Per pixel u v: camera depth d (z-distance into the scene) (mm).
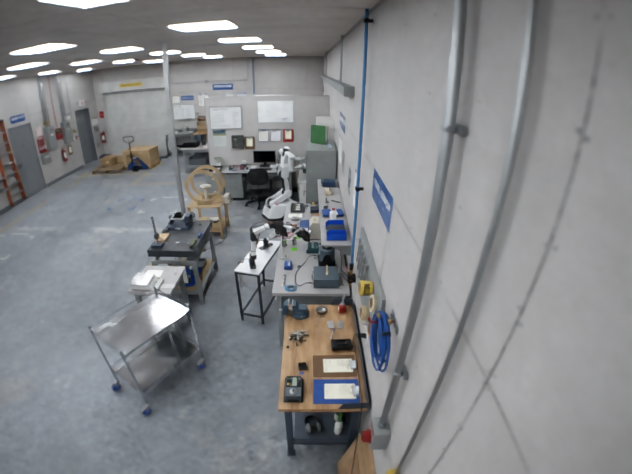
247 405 3114
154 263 4231
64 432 2575
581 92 452
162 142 12126
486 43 738
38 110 8384
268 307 4337
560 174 526
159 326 2931
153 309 3142
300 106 7584
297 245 4300
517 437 583
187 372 3454
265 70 11047
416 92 1334
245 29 3322
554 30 488
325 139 5545
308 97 7486
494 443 666
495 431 672
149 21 2331
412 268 1432
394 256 1750
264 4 2012
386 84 1870
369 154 2488
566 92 488
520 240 656
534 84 575
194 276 4755
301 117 7707
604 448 358
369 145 2482
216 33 3559
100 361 3470
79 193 8522
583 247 470
